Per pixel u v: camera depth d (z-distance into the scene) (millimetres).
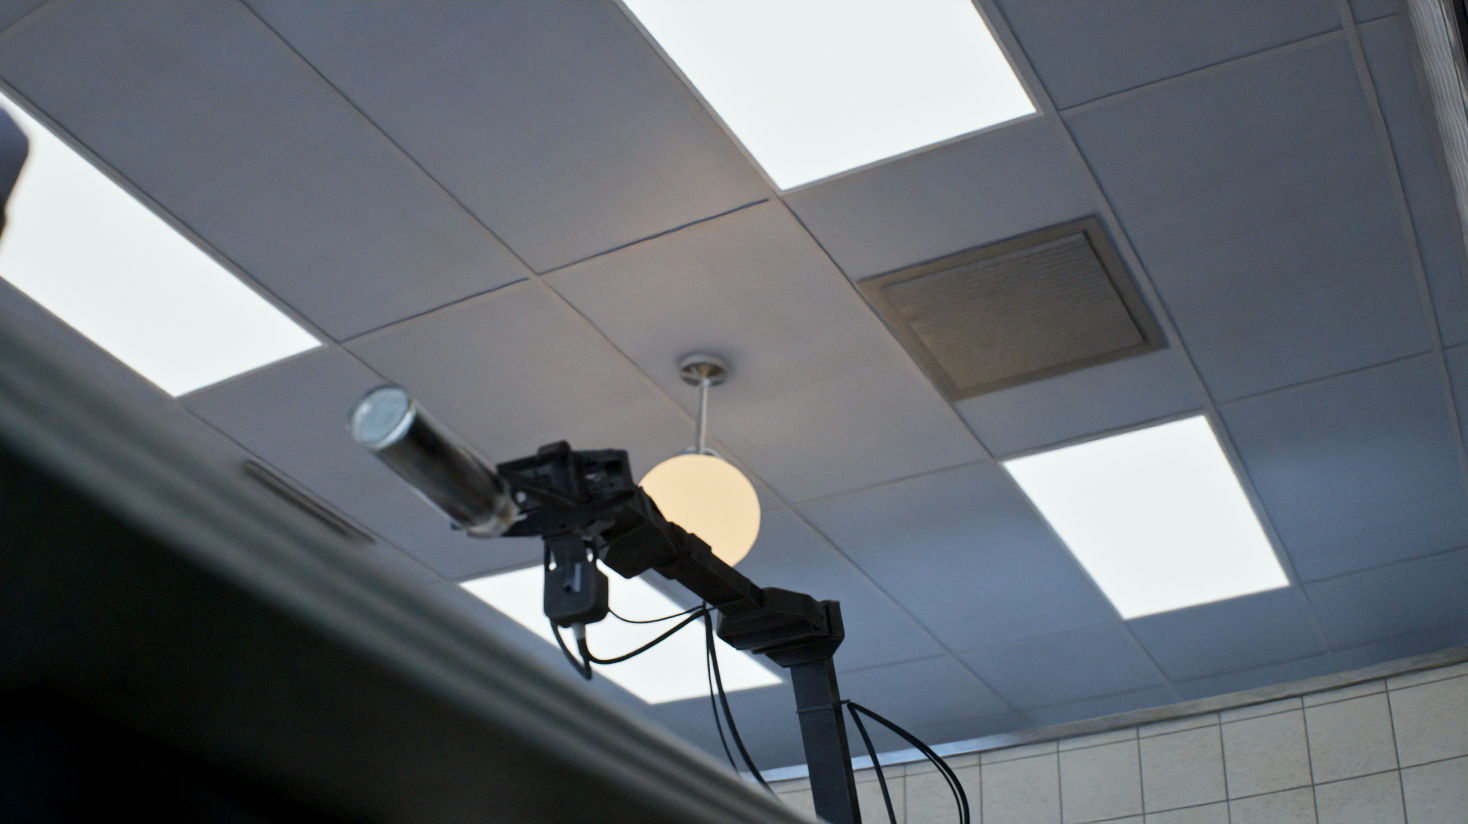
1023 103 2950
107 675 490
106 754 533
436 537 4674
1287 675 5447
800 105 2987
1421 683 2424
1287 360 3672
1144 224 3251
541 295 3567
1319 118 2923
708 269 3459
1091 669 5409
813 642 1492
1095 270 3385
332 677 476
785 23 2796
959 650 5280
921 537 4550
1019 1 2714
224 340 3776
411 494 4440
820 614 1451
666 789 578
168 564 409
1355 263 3322
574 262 3454
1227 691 5588
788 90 2952
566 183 3216
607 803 578
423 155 3148
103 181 3235
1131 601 4904
